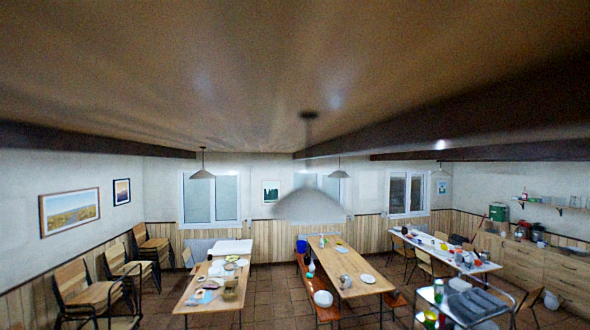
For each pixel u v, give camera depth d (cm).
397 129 79.0
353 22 27.1
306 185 79.1
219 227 359.1
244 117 87.7
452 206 459.5
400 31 28.6
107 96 56.4
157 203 340.6
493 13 23.6
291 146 238.5
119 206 276.2
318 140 174.6
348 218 409.5
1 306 135.7
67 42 29.7
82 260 198.1
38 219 166.6
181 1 23.0
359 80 47.2
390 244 430.7
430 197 447.6
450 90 51.0
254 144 215.7
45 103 60.6
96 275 230.5
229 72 43.3
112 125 101.2
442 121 57.7
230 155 362.3
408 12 24.6
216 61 38.3
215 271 243.0
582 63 29.2
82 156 214.4
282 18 26.5
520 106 38.2
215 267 251.3
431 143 62.1
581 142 122.2
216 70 42.2
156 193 339.8
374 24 27.3
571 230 260.1
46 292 170.4
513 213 334.3
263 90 54.8
